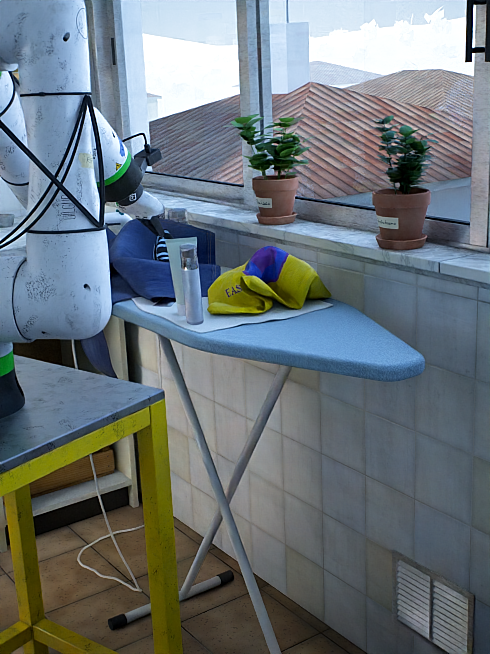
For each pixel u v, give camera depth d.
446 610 1.886
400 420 1.892
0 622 2.328
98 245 1.400
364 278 1.898
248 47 2.196
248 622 2.284
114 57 2.812
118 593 2.433
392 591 2.016
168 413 2.729
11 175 1.665
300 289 1.781
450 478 1.805
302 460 2.208
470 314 1.679
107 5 2.786
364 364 1.481
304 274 1.780
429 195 1.745
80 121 1.360
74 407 1.516
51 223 1.366
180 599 2.372
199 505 2.681
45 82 1.327
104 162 1.803
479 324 1.667
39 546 2.689
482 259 1.650
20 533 1.888
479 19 1.630
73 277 1.382
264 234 2.069
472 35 1.605
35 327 1.415
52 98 1.333
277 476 2.311
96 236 1.396
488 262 1.625
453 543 1.834
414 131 1.771
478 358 1.685
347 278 1.942
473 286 1.660
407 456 1.896
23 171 1.658
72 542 2.704
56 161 1.356
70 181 1.365
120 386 1.606
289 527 2.311
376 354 1.517
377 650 2.110
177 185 2.656
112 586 2.467
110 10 2.777
